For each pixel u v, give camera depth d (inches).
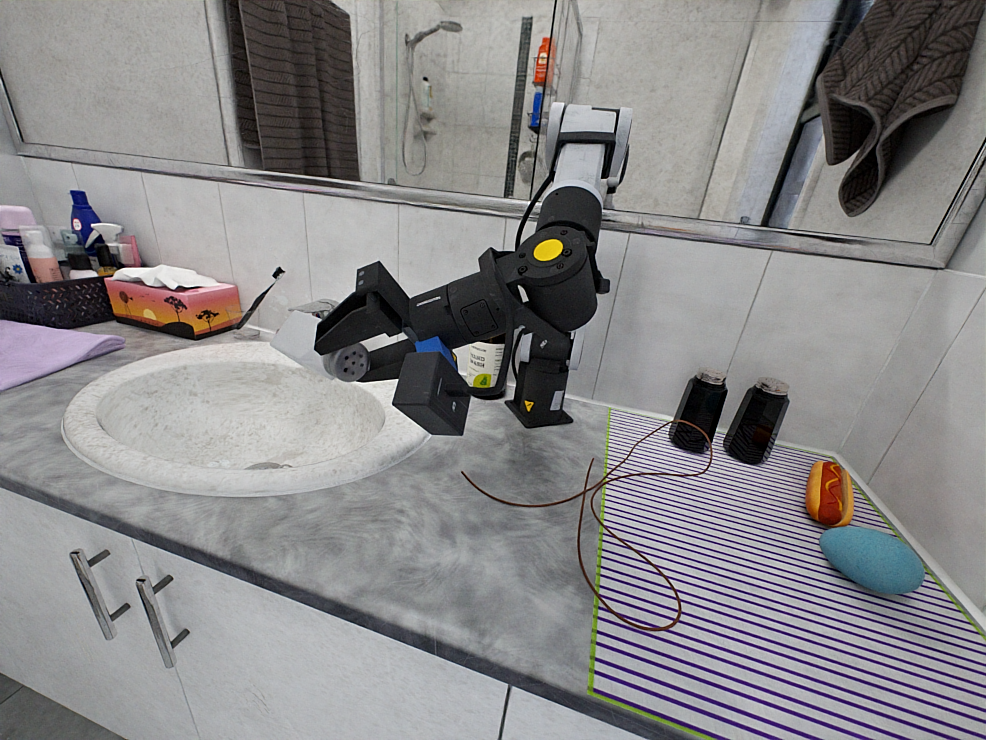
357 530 16.49
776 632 14.25
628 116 17.57
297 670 18.56
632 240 25.04
